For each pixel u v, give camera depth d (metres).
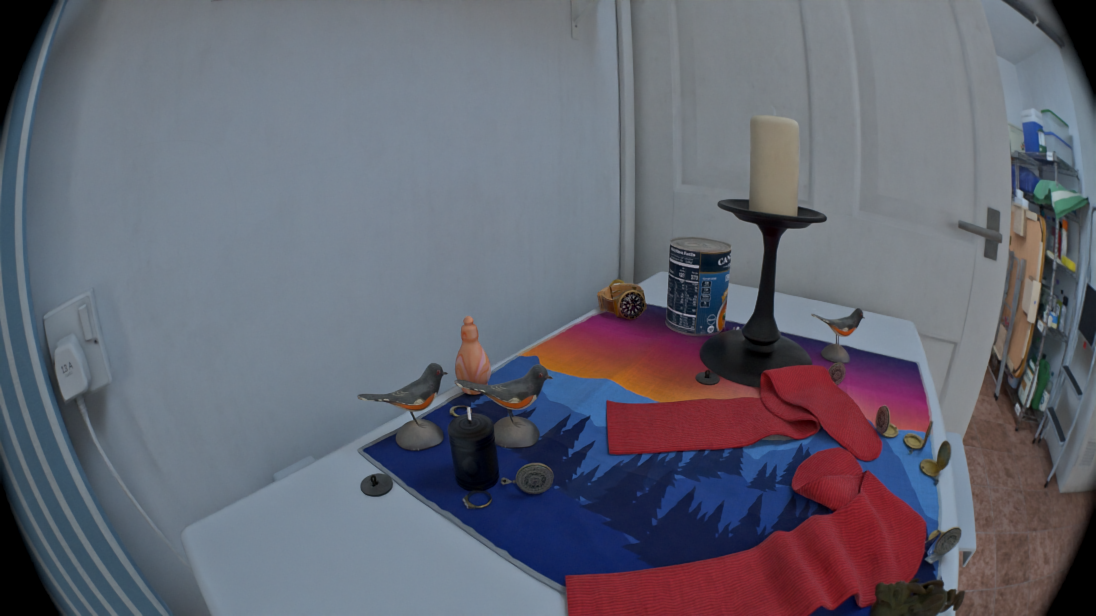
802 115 0.746
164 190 0.285
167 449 0.309
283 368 0.441
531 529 0.290
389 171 0.519
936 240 0.609
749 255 0.899
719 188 0.913
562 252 0.852
